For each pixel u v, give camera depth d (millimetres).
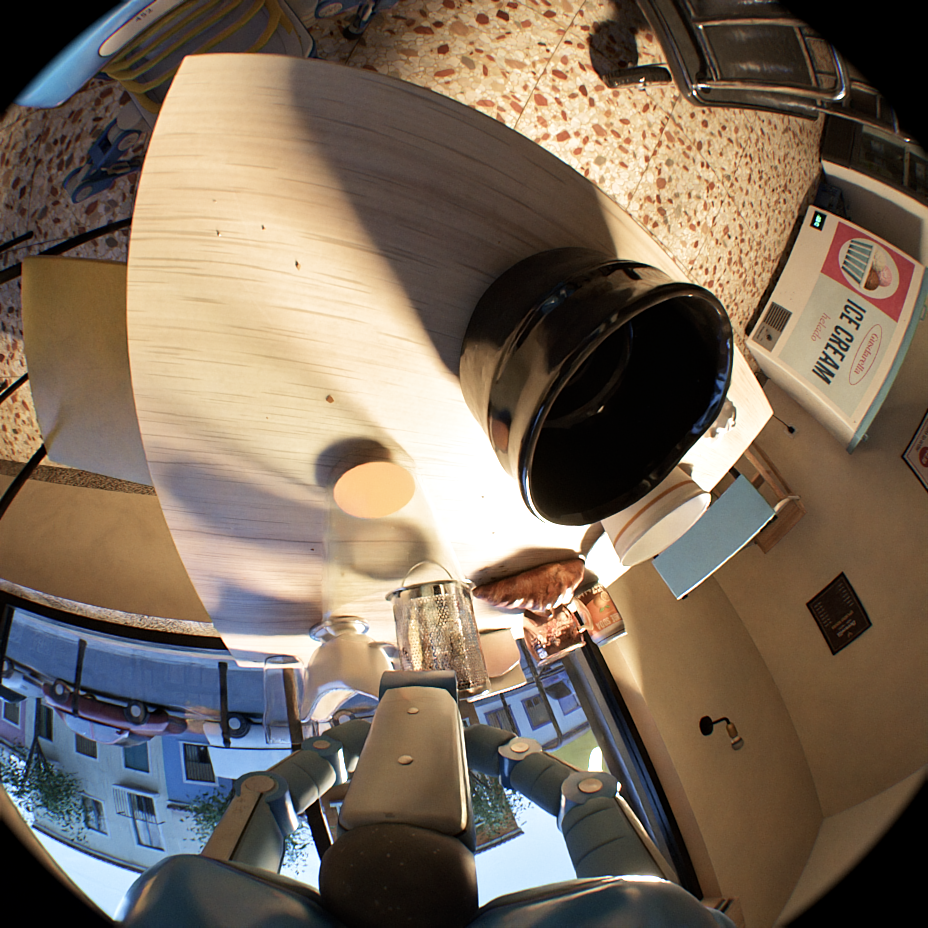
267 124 60
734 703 939
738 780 575
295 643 375
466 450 209
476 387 131
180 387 121
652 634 1189
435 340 150
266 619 305
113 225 283
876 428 725
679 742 760
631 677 993
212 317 107
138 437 368
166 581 676
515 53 326
